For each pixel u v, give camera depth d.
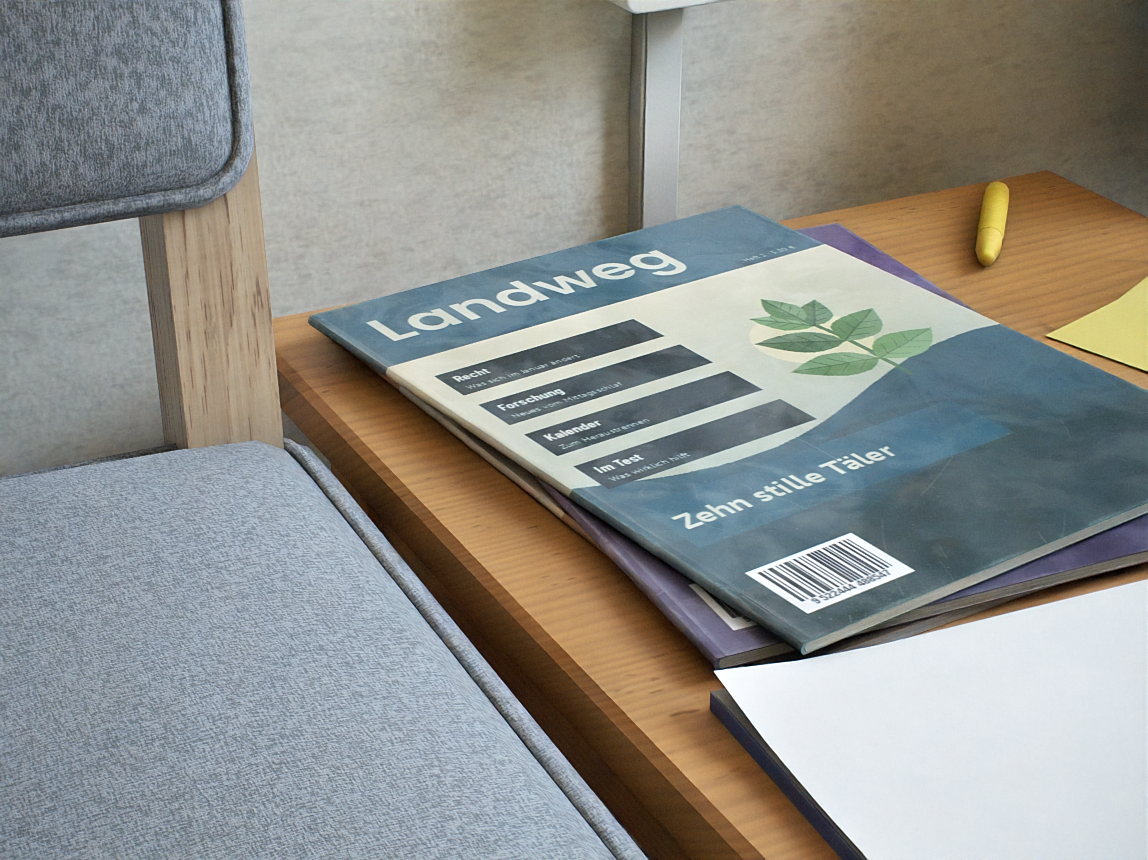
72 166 0.673
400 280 0.893
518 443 0.709
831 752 0.563
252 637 0.612
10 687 0.590
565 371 0.760
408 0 0.843
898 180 0.999
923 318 0.805
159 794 0.544
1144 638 0.616
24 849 0.527
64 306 0.827
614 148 0.917
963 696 0.588
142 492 0.695
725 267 0.848
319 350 0.808
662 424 0.722
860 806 0.543
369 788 0.547
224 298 0.723
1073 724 0.576
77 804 0.541
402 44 0.849
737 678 0.588
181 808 0.539
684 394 0.744
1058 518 0.666
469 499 0.703
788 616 0.612
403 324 0.795
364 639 0.619
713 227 0.887
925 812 0.541
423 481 0.714
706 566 0.637
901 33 0.965
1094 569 0.652
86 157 0.674
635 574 0.643
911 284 0.834
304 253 0.867
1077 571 0.650
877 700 0.585
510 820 0.543
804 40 0.941
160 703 0.578
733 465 0.696
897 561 0.641
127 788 0.546
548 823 0.544
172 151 0.686
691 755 0.575
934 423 0.725
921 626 0.631
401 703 0.588
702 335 0.789
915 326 0.798
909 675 0.597
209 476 0.709
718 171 0.948
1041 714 0.580
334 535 0.678
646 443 0.710
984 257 0.879
